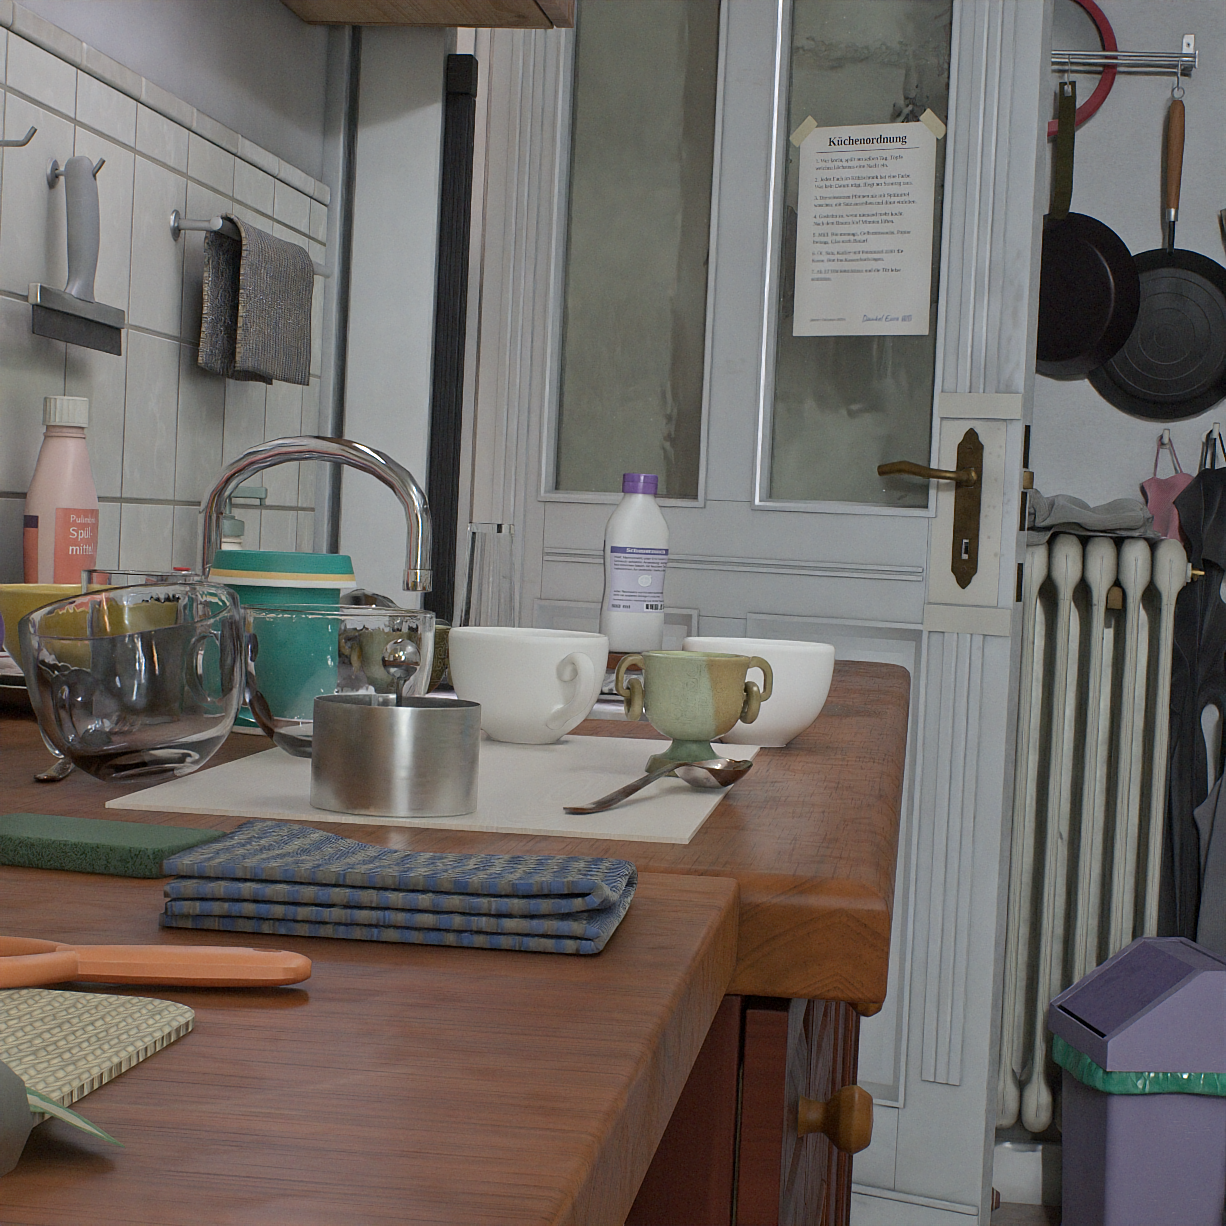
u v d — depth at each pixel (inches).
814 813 49.25
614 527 106.76
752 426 138.92
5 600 64.02
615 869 35.28
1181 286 148.41
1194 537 148.91
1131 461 153.11
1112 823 149.50
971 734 132.24
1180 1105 135.68
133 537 85.49
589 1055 25.88
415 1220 19.51
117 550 83.86
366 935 32.07
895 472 131.90
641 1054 26.19
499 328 147.39
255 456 79.14
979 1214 132.46
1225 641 151.26
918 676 134.02
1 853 37.28
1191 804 151.21
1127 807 147.00
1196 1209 136.32
